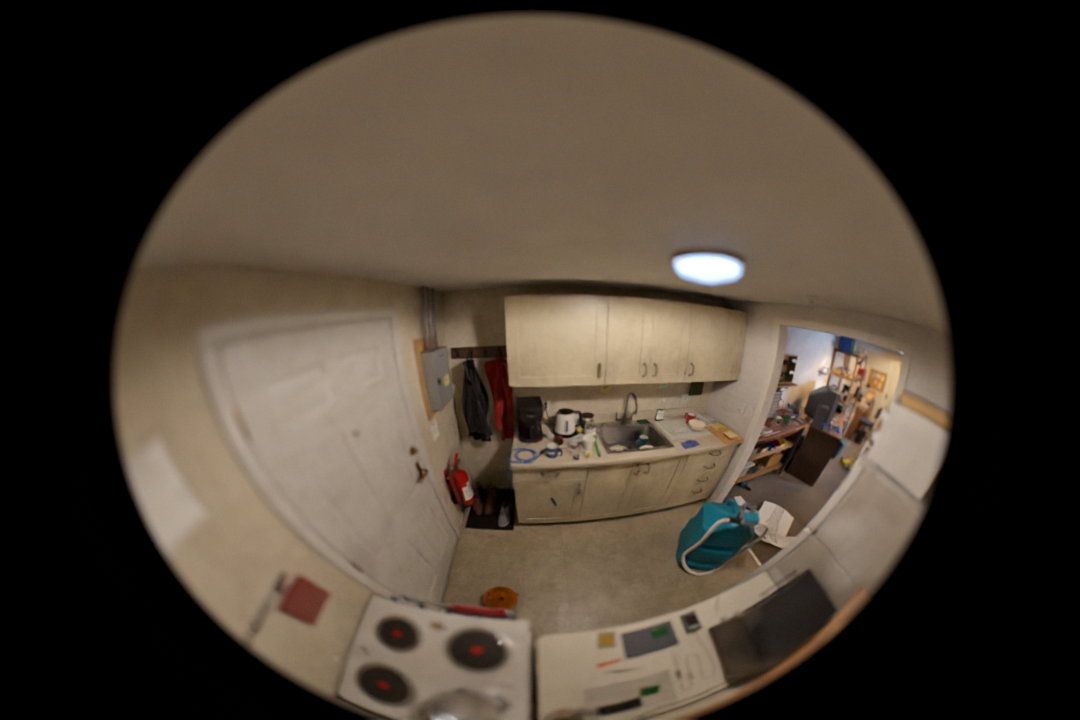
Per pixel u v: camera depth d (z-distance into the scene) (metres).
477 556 1.387
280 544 0.235
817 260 0.225
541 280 1.308
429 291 1.269
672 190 0.213
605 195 0.270
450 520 1.452
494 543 1.535
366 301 0.764
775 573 0.365
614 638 0.370
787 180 0.075
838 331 0.545
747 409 1.404
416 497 1.077
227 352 0.219
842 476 1.070
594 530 1.643
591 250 0.625
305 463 0.449
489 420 1.970
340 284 0.596
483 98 0.066
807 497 1.165
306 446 0.460
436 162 0.163
